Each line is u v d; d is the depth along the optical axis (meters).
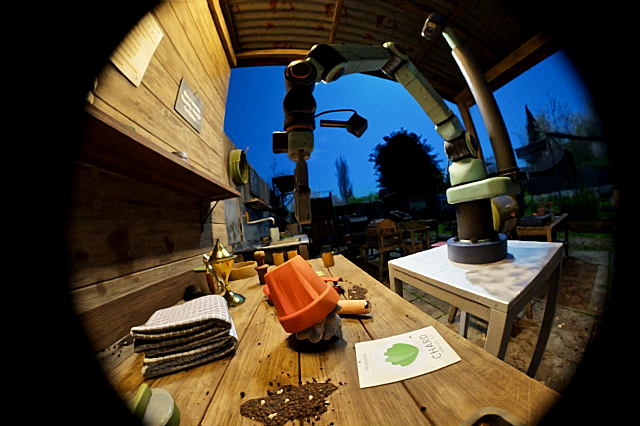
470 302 0.224
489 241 0.318
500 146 0.280
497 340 0.163
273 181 3.759
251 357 0.203
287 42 1.008
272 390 0.142
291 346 0.236
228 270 0.417
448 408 0.090
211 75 0.701
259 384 0.151
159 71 0.305
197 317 0.190
